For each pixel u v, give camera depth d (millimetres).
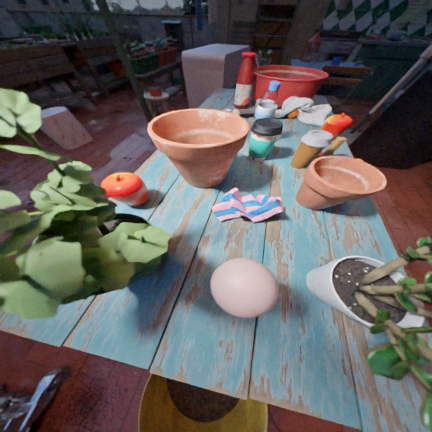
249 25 2616
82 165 154
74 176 148
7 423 488
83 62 2282
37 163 1590
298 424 602
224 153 271
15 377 665
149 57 1894
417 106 1188
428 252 153
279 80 633
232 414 543
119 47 1102
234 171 466
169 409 539
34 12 3001
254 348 220
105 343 220
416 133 1266
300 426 599
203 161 277
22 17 2983
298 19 2480
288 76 822
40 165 1571
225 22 2657
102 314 241
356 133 1959
